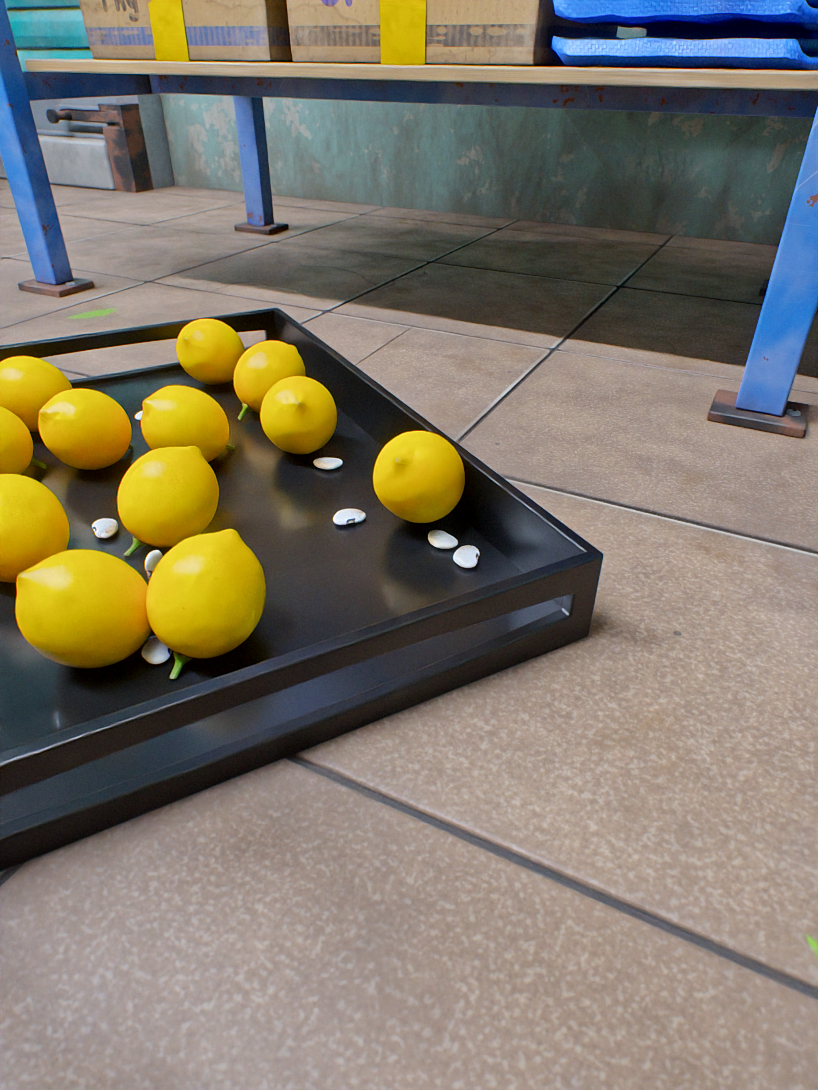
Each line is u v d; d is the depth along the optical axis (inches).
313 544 18.20
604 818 12.23
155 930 10.59
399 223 54.89
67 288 37.81
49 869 11.37
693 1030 9.56
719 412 25.20
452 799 12.52
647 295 38.92
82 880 11.22
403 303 37.35
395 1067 9.18
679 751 13.42
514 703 14.38
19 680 14.20
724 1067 9.21
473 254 46.58
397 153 58.08
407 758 13.24
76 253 45.97
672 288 40.06
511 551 17.49
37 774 10.71
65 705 13.66
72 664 13.72
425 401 26.84
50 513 16.22
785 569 18.21
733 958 10.43
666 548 18.95
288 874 11.33
